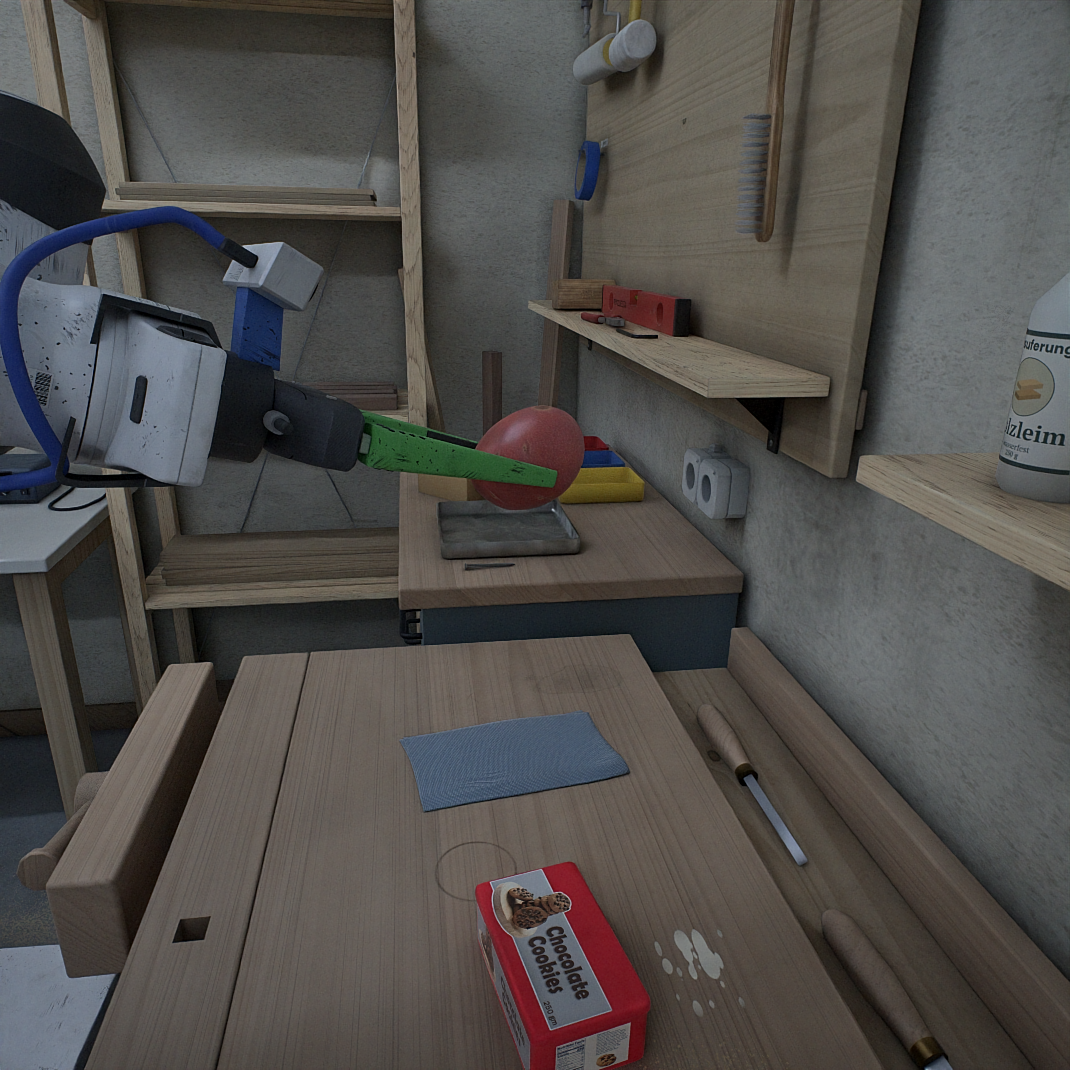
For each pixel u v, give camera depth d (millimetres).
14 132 391
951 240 678
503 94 1930
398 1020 521
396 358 2101
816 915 687
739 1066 495
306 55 1840
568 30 1905
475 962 565
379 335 2075
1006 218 615
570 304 1562
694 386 816
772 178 842
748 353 968
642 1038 492
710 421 1234
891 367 768
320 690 905
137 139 1844
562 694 906
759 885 638
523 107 1946
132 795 728
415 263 1680
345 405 421
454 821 703
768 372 818
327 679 929
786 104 873
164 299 1967
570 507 1365
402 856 662
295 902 613
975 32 641
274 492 2171
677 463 1394
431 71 1890
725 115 1036
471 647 1009
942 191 687
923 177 711
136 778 751
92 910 639
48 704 1665
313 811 712
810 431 847
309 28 1823
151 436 354
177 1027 514
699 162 1132
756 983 553
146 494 2120
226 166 1890
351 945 577
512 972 500
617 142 1552
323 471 2172
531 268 2077
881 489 548
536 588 1056
